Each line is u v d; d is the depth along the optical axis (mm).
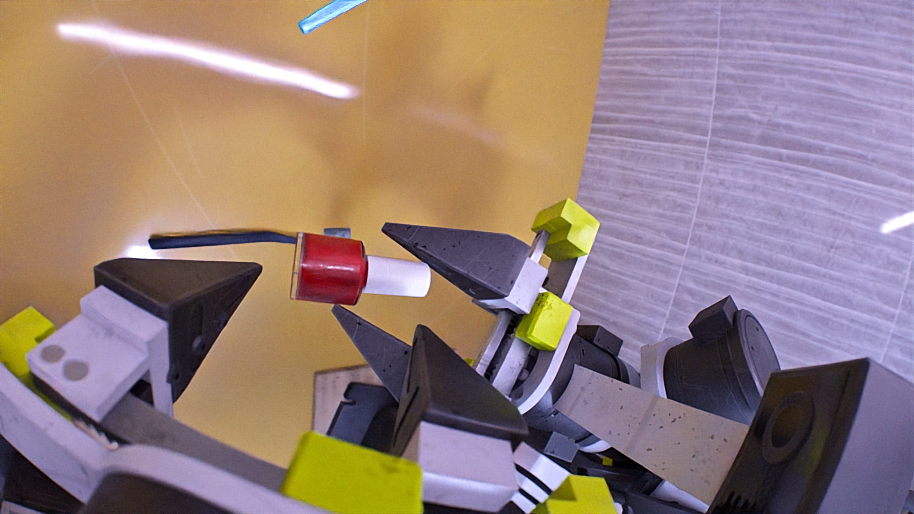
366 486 50
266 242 303
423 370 95
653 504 134
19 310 154
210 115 243
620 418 124
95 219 196
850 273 310
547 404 154
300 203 317
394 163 375
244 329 304
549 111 525
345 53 306
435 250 156
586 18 538
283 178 301
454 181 436
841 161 320
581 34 538
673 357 159
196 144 242
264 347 322
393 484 53
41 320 55
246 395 316
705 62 460
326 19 277
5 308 144
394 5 322
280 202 304
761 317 400
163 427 51
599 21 566
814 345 339
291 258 323
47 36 132
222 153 259
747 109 418
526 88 480
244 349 307
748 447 75
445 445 72
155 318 65
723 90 443
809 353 343
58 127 160
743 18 405
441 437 74
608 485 510
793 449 54
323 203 333
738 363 122
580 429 160
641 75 542
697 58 469
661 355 165
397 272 152
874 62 263
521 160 508
